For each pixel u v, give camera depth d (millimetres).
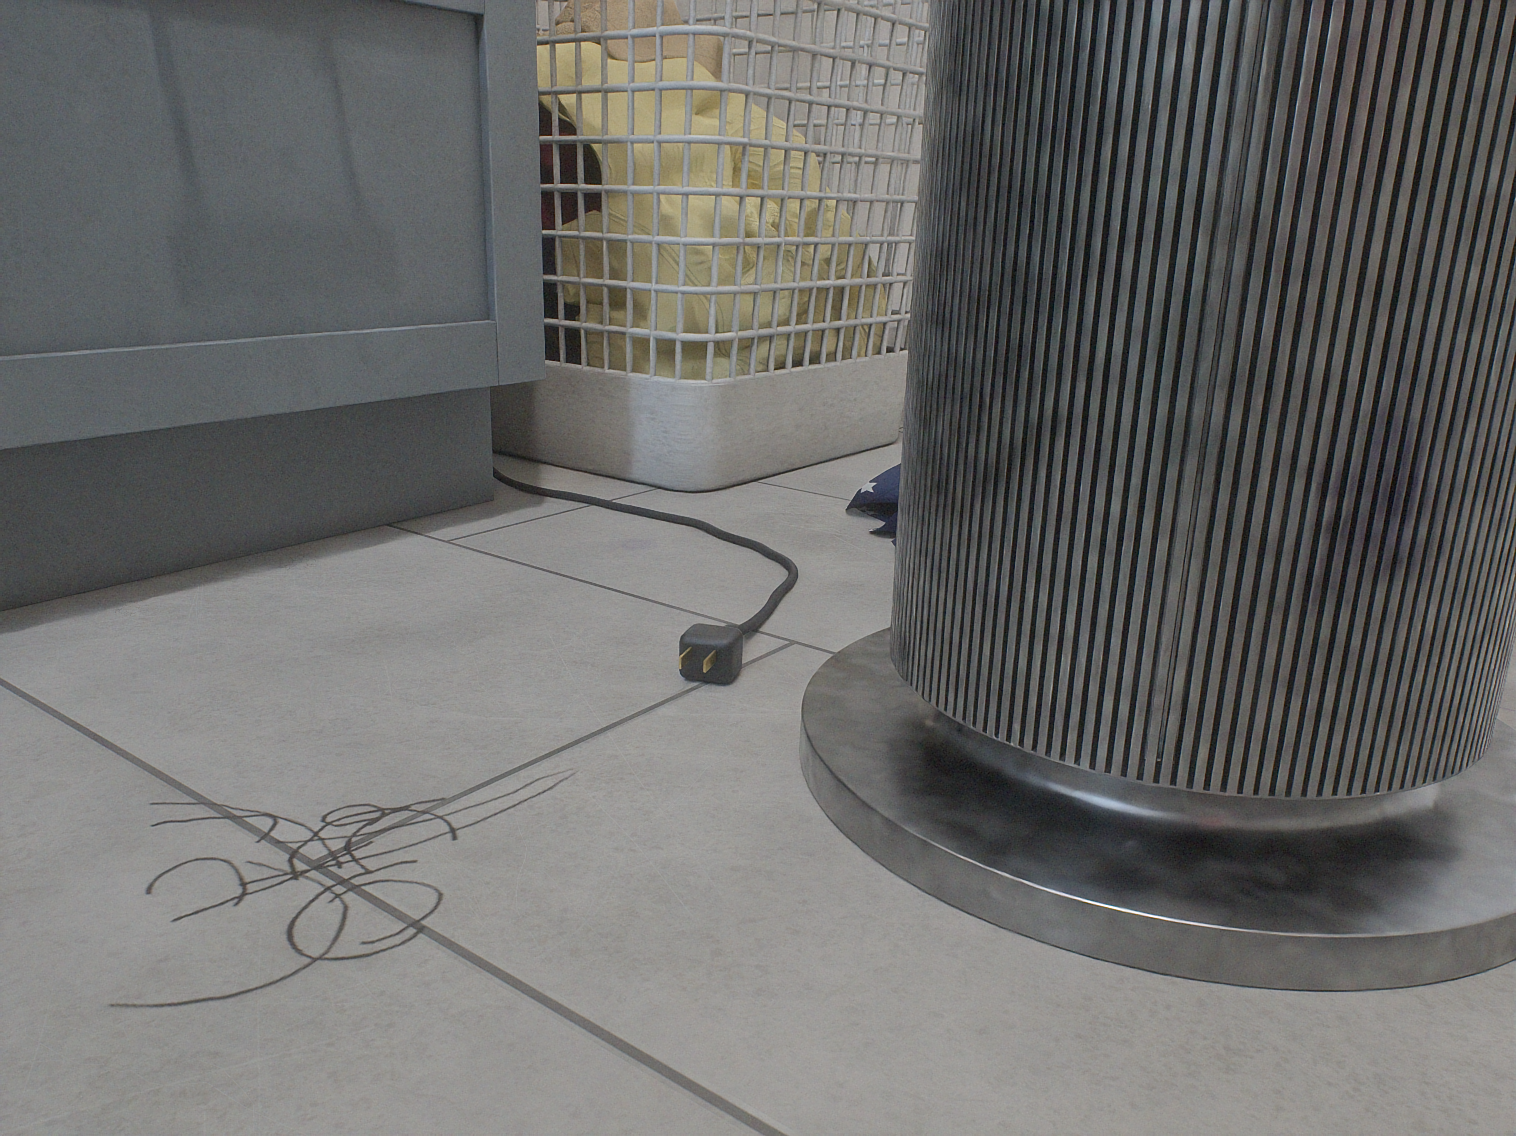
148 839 440
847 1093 324
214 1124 307
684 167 888
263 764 500
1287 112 346
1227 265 367
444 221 784
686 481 979
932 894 417
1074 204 370
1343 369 355
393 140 742
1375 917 377
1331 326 348
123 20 604
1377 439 358
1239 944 370
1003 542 416
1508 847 421
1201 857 408
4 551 663
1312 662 381
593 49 1066
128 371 634
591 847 443
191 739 520
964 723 443
